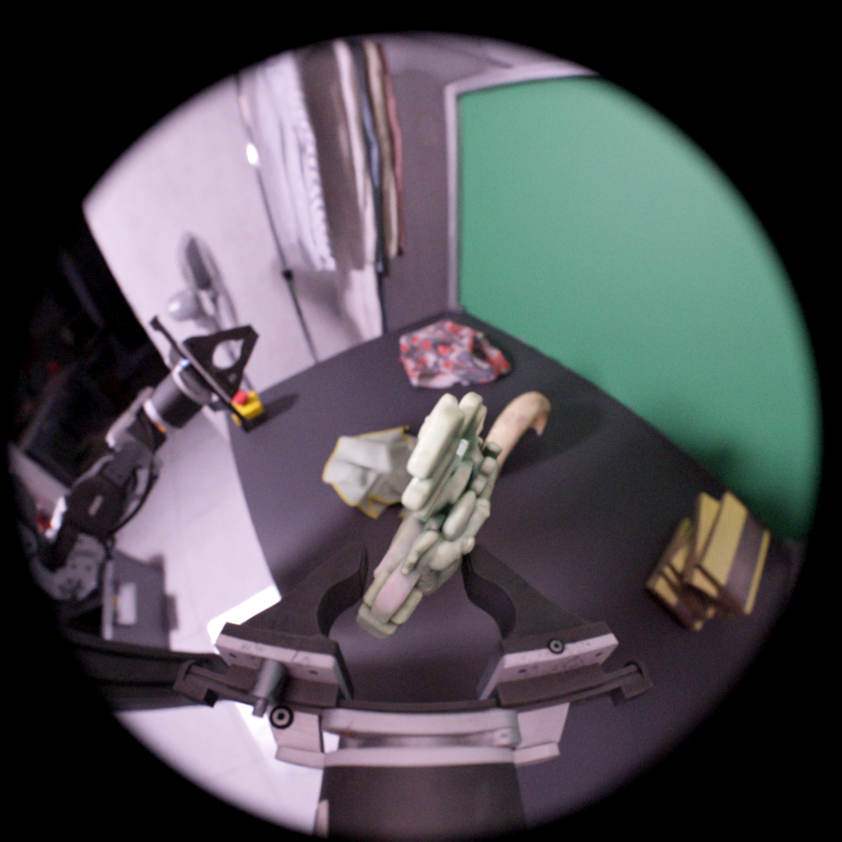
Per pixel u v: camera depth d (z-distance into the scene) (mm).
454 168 551
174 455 1569
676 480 435
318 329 1319
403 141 884
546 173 416
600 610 318
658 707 206
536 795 167
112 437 203
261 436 587
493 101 366
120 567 768
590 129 285
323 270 1133
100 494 187
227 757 545
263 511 464
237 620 556
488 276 736
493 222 607
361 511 459
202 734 588
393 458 494
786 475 271
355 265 869
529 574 370
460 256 766
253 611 574
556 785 172
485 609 118
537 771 190
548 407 458
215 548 1147
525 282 646
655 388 489
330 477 494
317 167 481
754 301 238
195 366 235
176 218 621
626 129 240
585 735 210
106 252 516
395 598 114
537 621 88
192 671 63
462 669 294
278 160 593
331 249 669
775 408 267
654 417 520
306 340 1021
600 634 70
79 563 174
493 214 590
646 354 474
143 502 227
